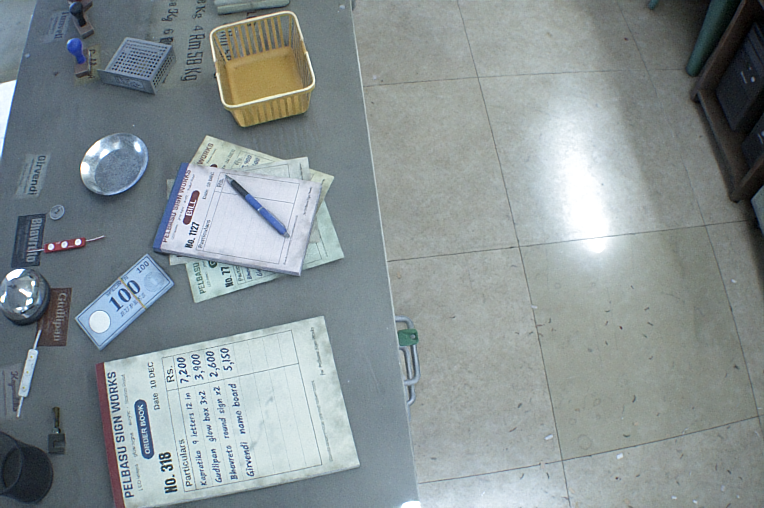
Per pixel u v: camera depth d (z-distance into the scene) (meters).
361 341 0.931
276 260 0.959
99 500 0.826
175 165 1.047
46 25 1.187
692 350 1.814
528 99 2.171
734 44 1.914
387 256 1.929
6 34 1.746
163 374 0.878
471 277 1.905
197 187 1.008
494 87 2.189
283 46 1.128
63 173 1.041
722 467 1.668
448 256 1.931
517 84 2.197
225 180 1.014
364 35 2.278
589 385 1.774
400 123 2.121
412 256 1.930
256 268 0.966
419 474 1.674
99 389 0.866
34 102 1.105
